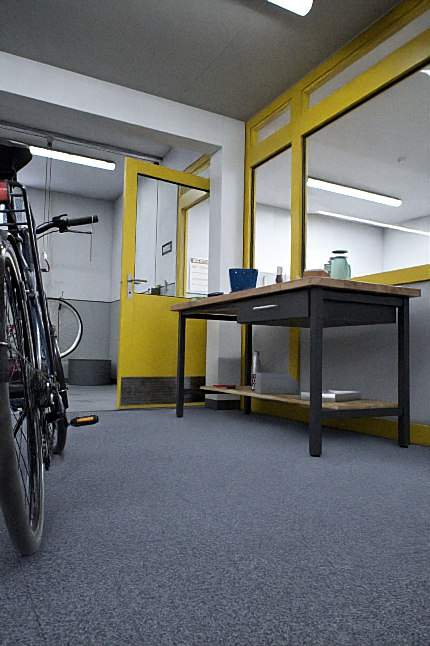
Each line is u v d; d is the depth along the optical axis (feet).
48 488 5.151
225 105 13.038
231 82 11.941
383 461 6.878
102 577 3.120
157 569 3.253
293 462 6.689
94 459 6.620
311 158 17.331
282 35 10.164
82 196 24.565
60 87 11.478
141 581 3.075
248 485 5.437
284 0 8.786
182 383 11.428
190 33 10.161
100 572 3.191
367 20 9.663
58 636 2.459
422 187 19.997
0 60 10.871
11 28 10.119
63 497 4.839
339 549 3.659
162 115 12.704
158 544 3.684
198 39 10.348
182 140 13.200
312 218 24.033
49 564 3.296
